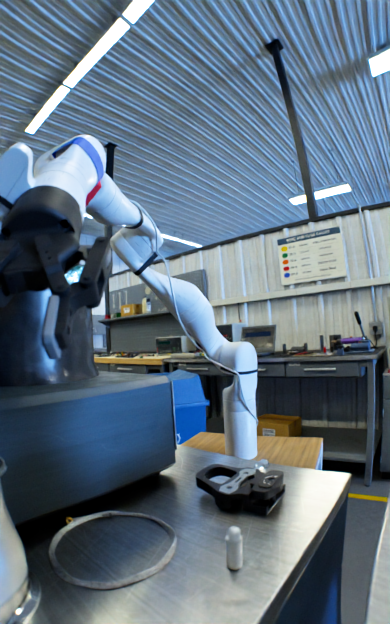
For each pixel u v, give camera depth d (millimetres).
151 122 4396
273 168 6054
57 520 248
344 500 289
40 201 234
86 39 2642
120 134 4623
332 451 1952
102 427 299
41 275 215
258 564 185
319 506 256
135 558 199
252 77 3439
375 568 162
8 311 320
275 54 2827
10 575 138
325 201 7673
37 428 246
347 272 2455
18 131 4022
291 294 2758
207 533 234
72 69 3027
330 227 2544
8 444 223
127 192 6846
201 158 5596
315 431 2447
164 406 370
